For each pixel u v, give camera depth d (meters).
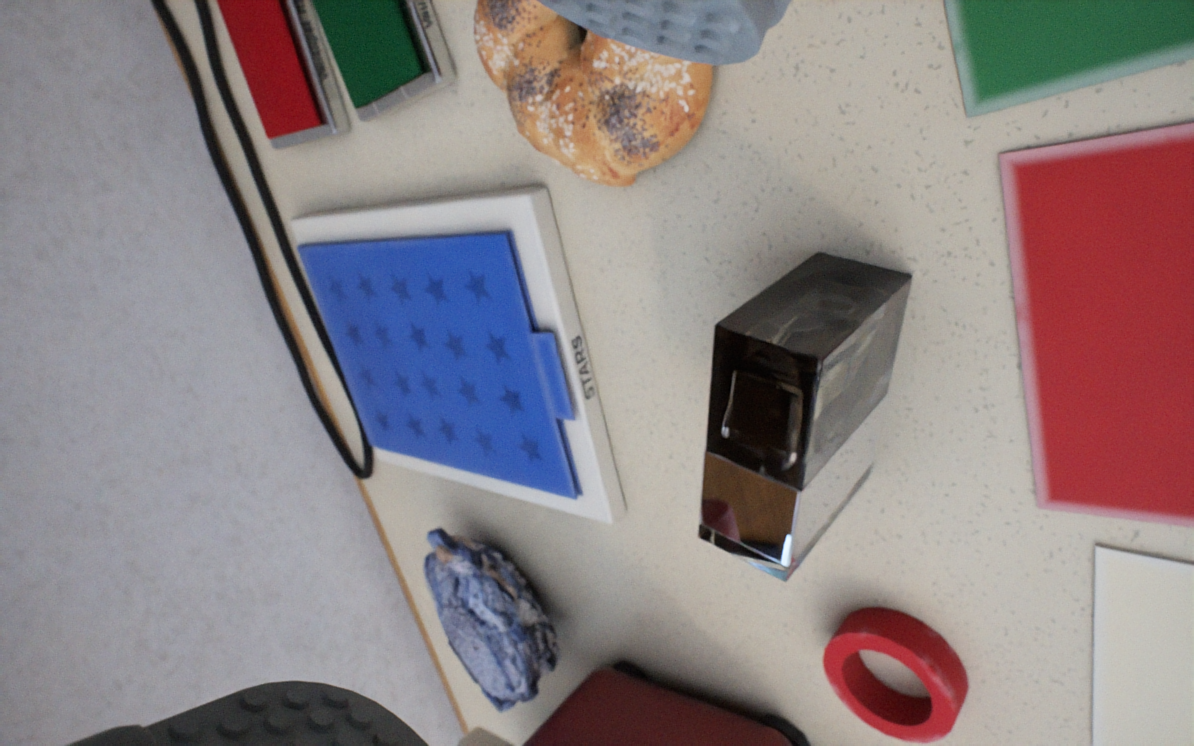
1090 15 0.171
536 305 0.316
